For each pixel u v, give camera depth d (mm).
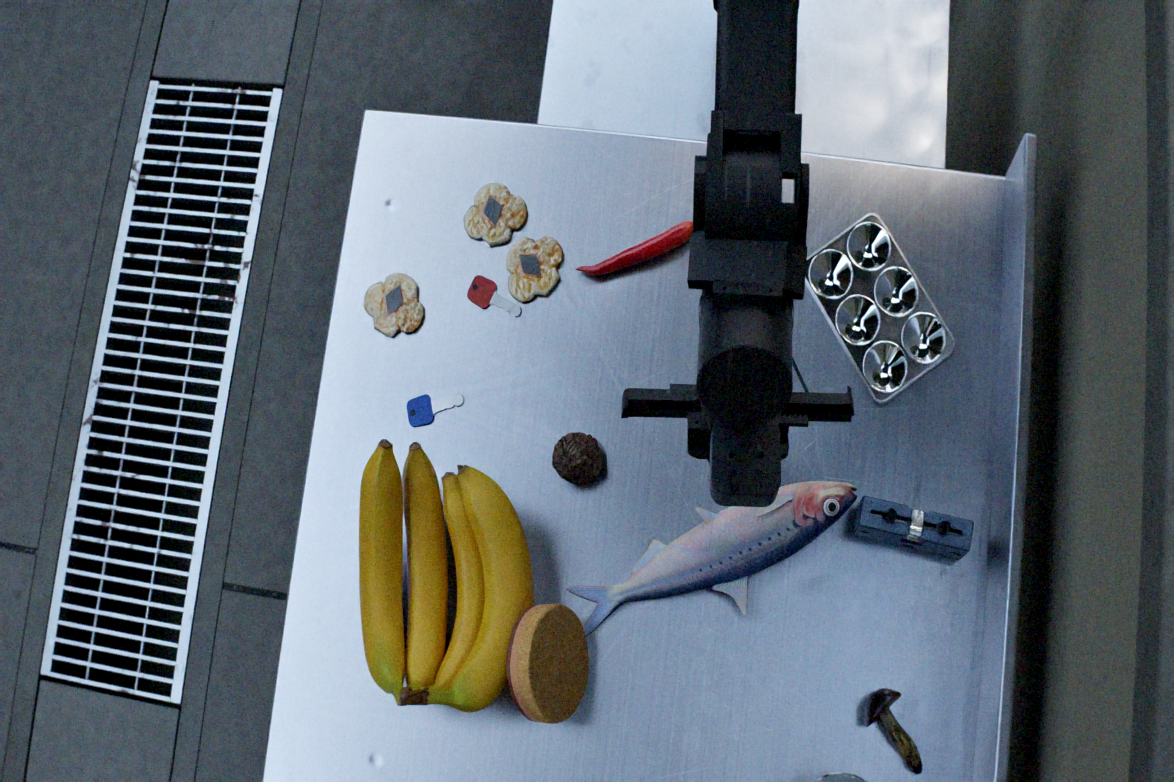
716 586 1034
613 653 1045
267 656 1948
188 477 2294
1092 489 895
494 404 1099
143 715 1949
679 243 1102
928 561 1035
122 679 2240
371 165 1158
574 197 1131
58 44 2219
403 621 1068
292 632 1075
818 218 1105
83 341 2091
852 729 1013
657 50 1230
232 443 2026
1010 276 1038
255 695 1937
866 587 1036
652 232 1117
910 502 1046
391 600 1022
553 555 1067
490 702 993
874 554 1041
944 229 1092
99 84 2191
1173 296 719
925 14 1211
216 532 1998
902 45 1207
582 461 1052
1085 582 889
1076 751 863
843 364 1076
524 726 1040
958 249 1087
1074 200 1019
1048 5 1165
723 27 799
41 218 2148
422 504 1026
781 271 817
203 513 2007
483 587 1033
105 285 2108
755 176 798
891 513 992
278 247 2088
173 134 2155
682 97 1217
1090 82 988
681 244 1112
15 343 2103
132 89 2182
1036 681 1003
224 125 2159
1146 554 720
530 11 2132
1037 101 1192
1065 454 984
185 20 2200
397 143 1159
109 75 2193
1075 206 1014
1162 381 720
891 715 992
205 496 2012
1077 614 901
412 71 2130
